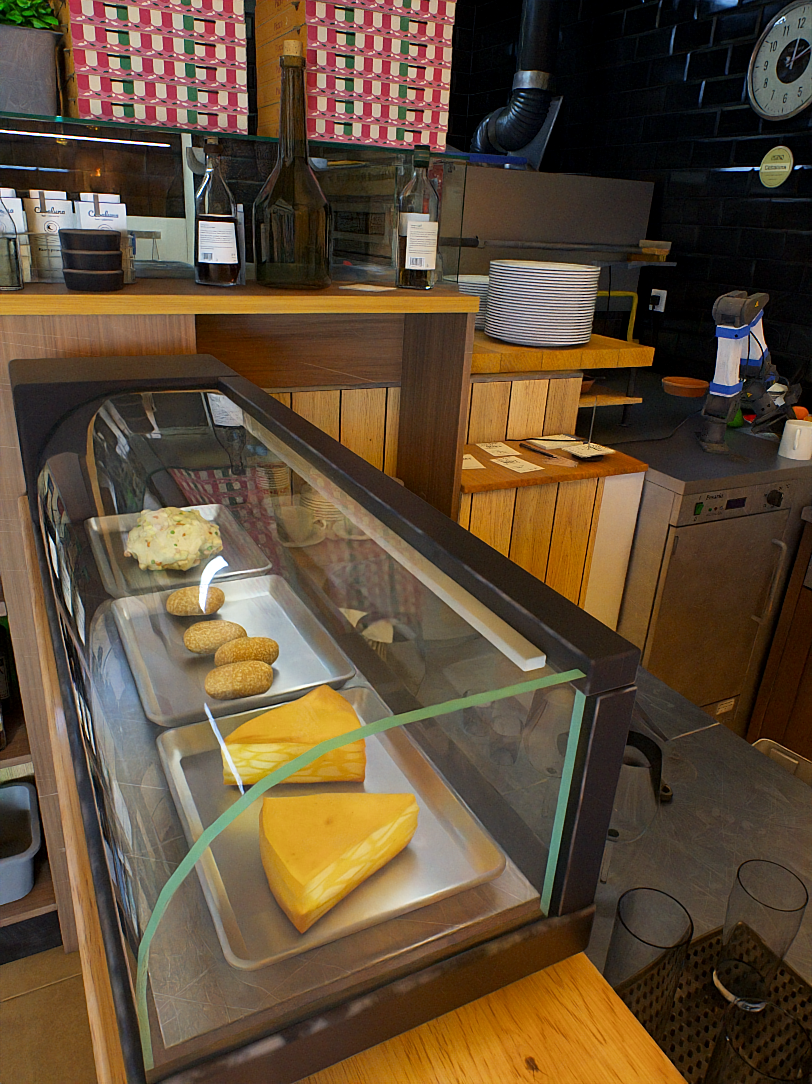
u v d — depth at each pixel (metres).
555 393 2.120
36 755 1.521
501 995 0.508
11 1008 1.615
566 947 0.513
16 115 1.388
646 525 2.011
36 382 0.983
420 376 1.797
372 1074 0.457
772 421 2.240
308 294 1.444
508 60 3.881
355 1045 0.449
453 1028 0.485
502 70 3.935
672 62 2.995
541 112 3.279
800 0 2.474
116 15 1.433
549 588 0.503
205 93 1.545
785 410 2.247
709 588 2.076
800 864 0.922
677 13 2.944
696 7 2.867
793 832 0.971
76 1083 1.485
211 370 1.112
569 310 2.134
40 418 0.991
